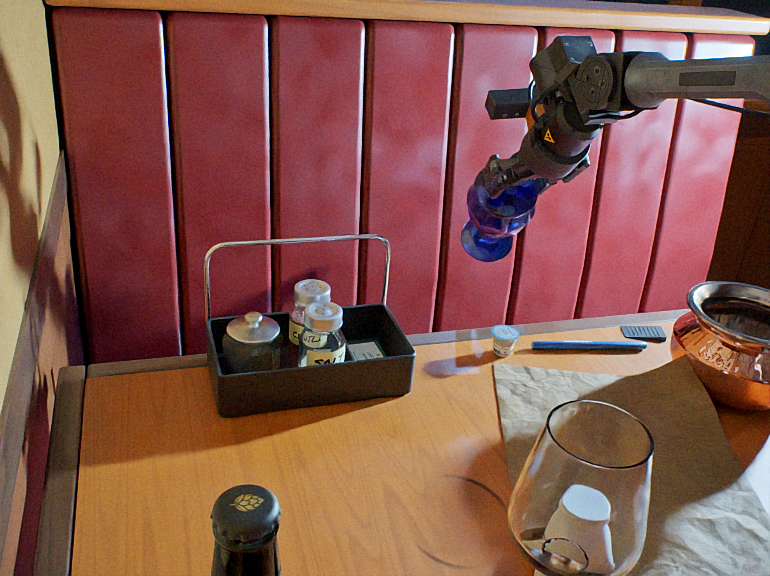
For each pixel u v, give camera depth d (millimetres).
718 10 1366
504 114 953
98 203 1095
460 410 755
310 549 580
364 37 1134
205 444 677
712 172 1417
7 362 588
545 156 891
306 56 1114
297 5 1068
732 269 1870
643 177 1372
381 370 742
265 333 722
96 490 616
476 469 678
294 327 762
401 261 1280
